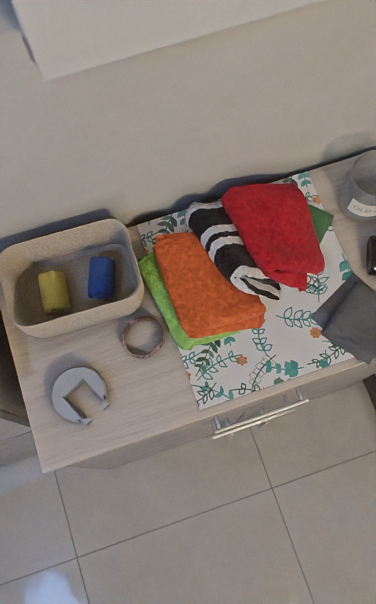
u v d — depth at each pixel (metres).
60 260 1.036
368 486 1.707
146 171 0.922
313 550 1.660
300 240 0.989
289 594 1.629
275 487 1.711
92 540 1.678
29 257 1.001
